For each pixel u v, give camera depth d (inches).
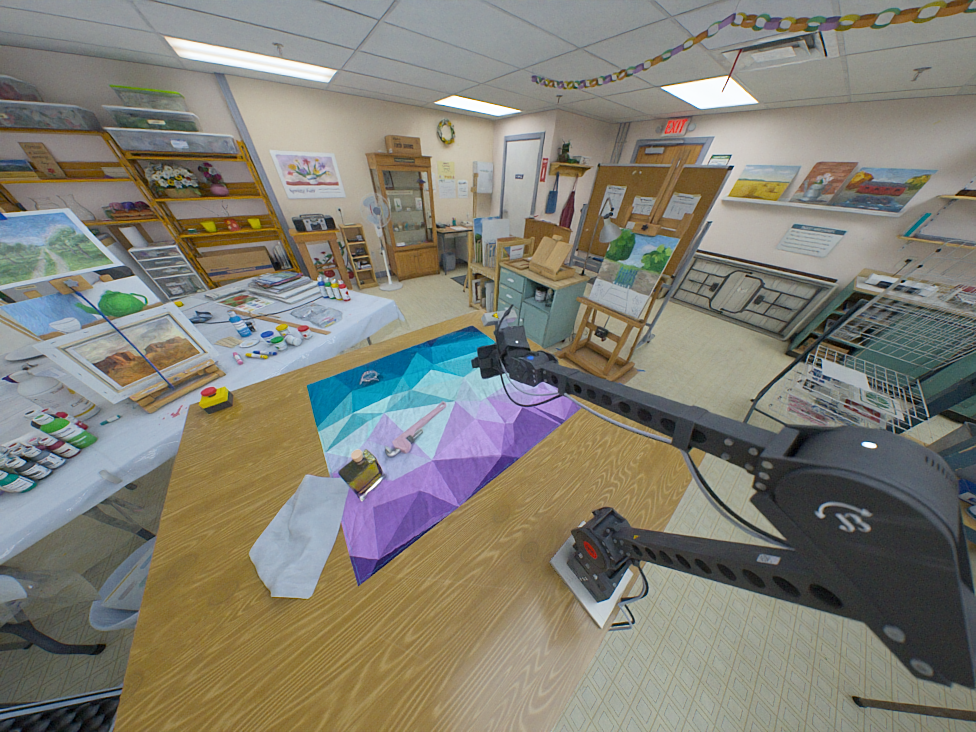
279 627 18.15
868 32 48.84
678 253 85.86
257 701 15.52
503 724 15.30
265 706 15.39
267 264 122.14
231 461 28.14
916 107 78.71
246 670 16.48
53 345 30.40
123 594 34.53
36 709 24.21
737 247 125.73
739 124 110.59
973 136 73.40
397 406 35.66
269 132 104.96
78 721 26.12
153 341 38.19
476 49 67.35
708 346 113.03
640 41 59.19
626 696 35.32
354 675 16.57
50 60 71.74
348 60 76.89
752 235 119.97
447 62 76.31
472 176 168.74
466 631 18.45
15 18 53.84
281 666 16.70
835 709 34.74
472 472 28.29
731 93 88.73
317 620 18.54
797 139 99.75
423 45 66.45
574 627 18.84
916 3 40.07
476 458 29.69
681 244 84.26
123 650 36.36
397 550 22.21
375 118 123.25
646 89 90.37
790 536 7.31
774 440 8.21
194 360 42.43
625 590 20.66
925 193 82.74
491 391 38.84
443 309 132.08
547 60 71.72
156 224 101.30
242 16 54.93
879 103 83.45
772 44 56.70
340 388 38.08
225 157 103.12
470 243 113.94
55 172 80.83
